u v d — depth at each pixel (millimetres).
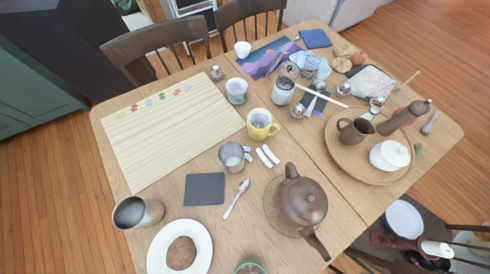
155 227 472
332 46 833
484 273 1049
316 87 682
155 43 693
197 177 521
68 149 1344
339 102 683
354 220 496
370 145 570
